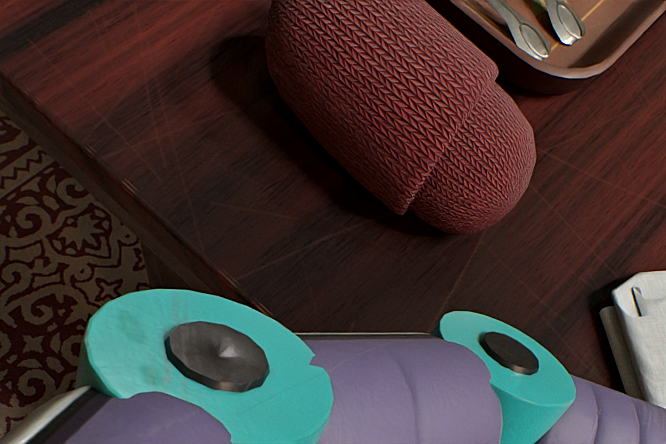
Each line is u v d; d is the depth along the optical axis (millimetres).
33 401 791
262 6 263
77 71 240
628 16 289
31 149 884
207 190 235
